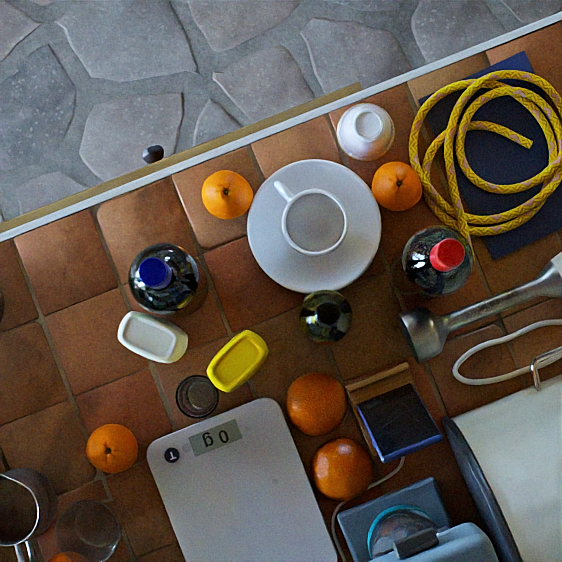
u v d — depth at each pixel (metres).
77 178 2.554
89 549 1.601
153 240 1.622
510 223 1.608
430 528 1.197
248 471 1.588
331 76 2.563
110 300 1.618
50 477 1.606
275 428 1.590
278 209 1.615
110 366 1.613
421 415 1.510
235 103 2.562
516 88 1.607
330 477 1.573
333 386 1.589
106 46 2.567
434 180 1.626
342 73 2.563
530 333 1.615
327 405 1.576
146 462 1.607
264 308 1.617
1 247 1.622
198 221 1.624
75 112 2.562
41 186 2.552
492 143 1.623
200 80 2.565
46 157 2.556
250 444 1.589
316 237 1.609
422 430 1.478
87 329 1.616
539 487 1.446
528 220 1.618
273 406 1.592
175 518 1.584
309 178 1.613
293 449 1.589
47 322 1.617
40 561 1.602
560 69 1.634
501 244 1.616
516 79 1.628
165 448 1.589
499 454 1.482
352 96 1.635
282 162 1.628
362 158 1.622
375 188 1.592
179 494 1.586
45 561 1.600
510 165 1.622
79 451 1.608
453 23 2.569
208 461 1.588
